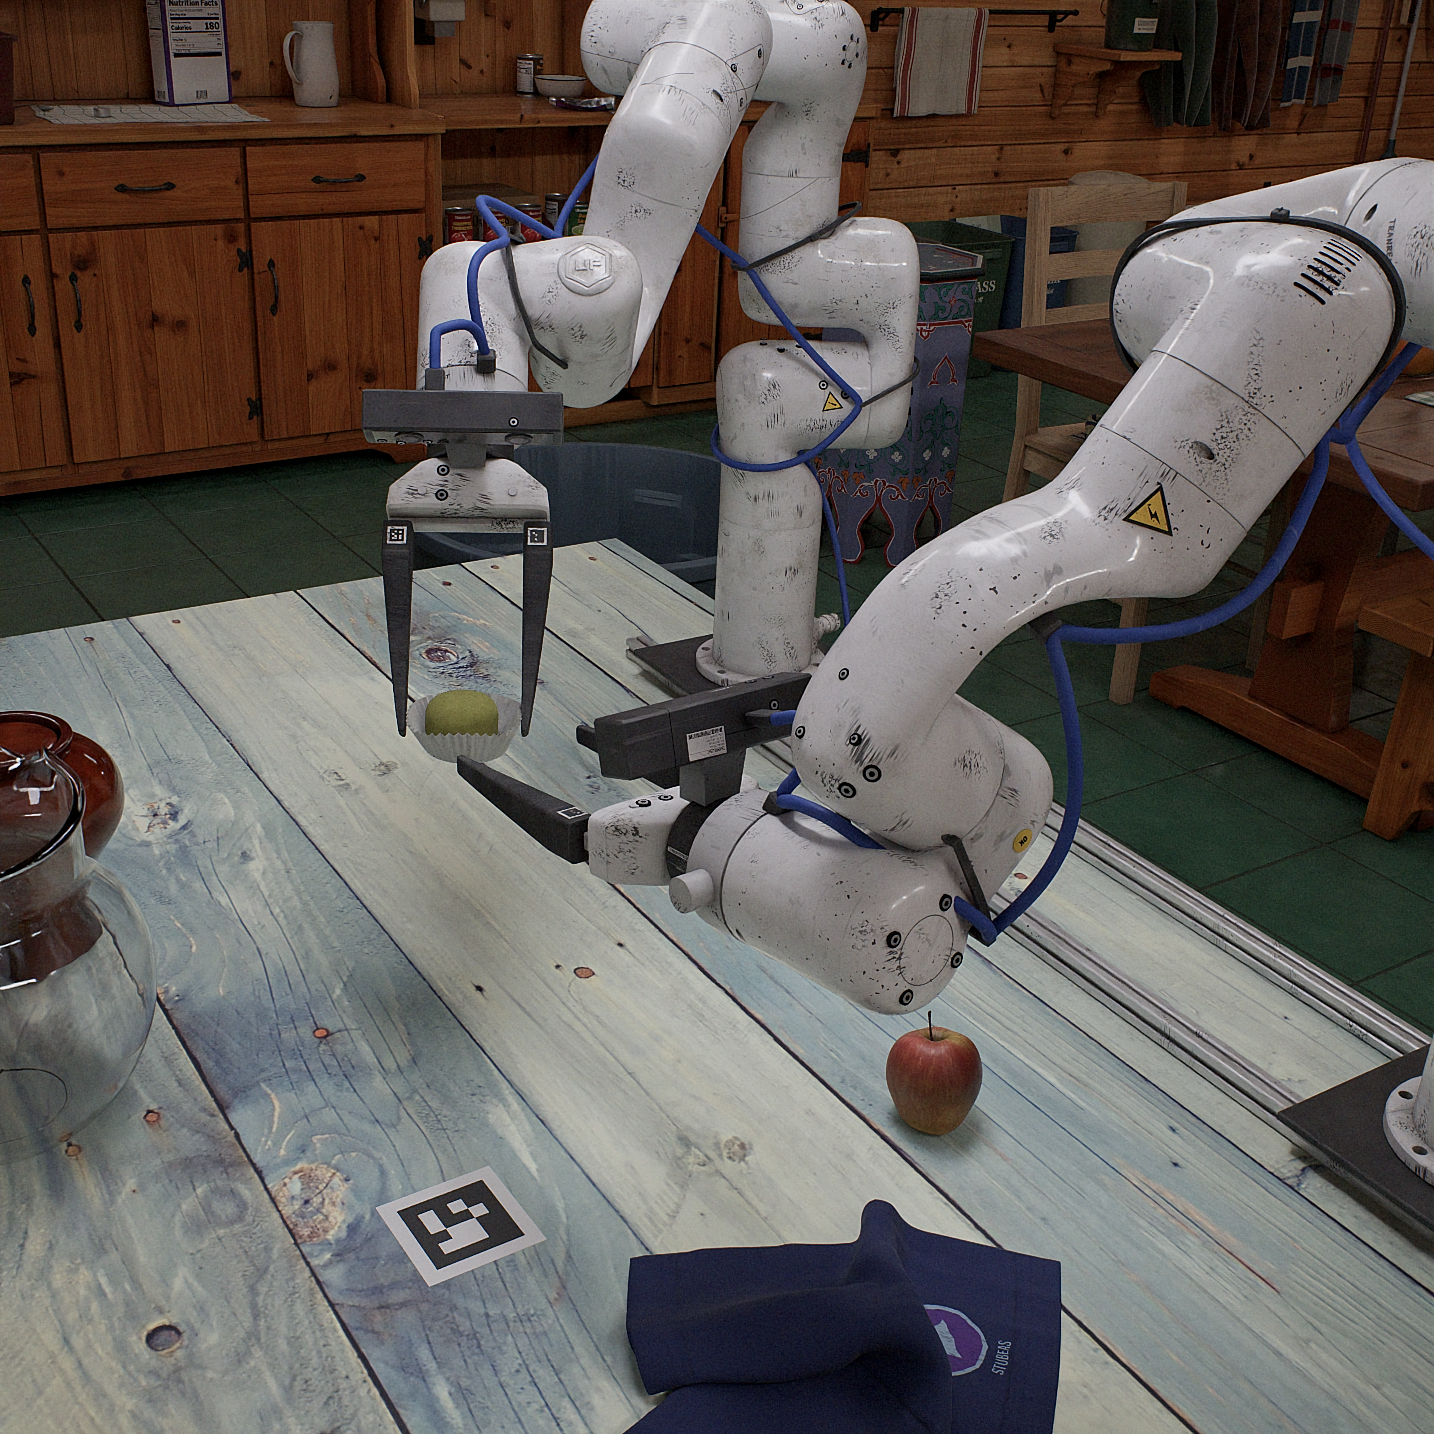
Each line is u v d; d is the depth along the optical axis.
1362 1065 1.182
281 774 1.484
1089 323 3.262
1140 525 0.761
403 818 1.425
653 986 1.225
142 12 4.409
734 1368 0.884
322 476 4.624
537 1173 1.043
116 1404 0.872
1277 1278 0.993
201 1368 0.895
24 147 3.934
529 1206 1.016
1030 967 1.271
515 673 1.695
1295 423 0.757
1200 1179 1.067
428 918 1.291
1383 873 2.969
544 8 4.990
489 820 1.429
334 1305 0.939
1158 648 3.827
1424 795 2.988
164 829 1.390
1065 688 0.753
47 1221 0.986
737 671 1.632
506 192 4.930
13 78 3.916
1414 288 0.808
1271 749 3.347
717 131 1.246
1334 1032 1.215
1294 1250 1.014
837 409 1.523
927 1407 0.864
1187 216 0.824
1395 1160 1.051
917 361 1.552
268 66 4.630
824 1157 1.068
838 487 4.174
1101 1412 0.898
